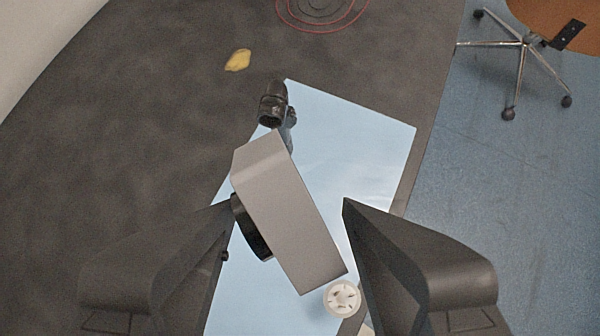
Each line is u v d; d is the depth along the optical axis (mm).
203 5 585
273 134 135
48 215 416
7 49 450
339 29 549
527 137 1367
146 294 67
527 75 1522
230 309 369
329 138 461
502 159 1322
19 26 454
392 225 103
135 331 63
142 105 491
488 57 1566
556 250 1148
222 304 371
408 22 561
